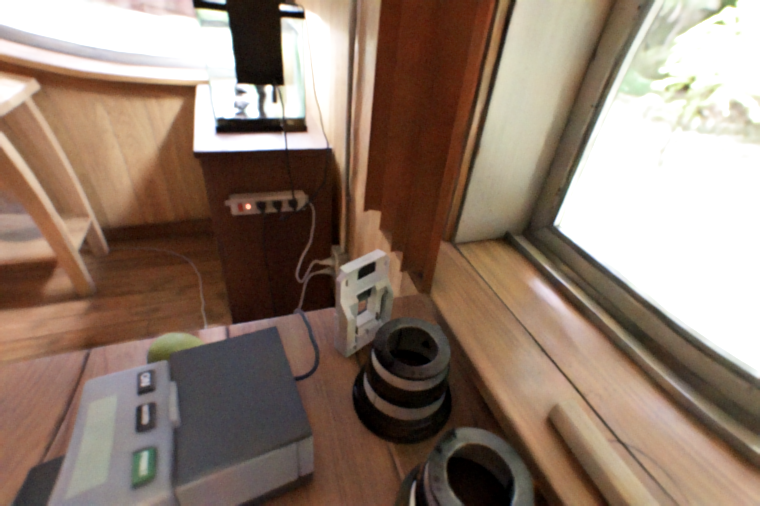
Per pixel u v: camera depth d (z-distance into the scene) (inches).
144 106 61.53
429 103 16.01
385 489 15.02
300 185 46.38
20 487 14.54
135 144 64.21
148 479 11.43
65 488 11.37
